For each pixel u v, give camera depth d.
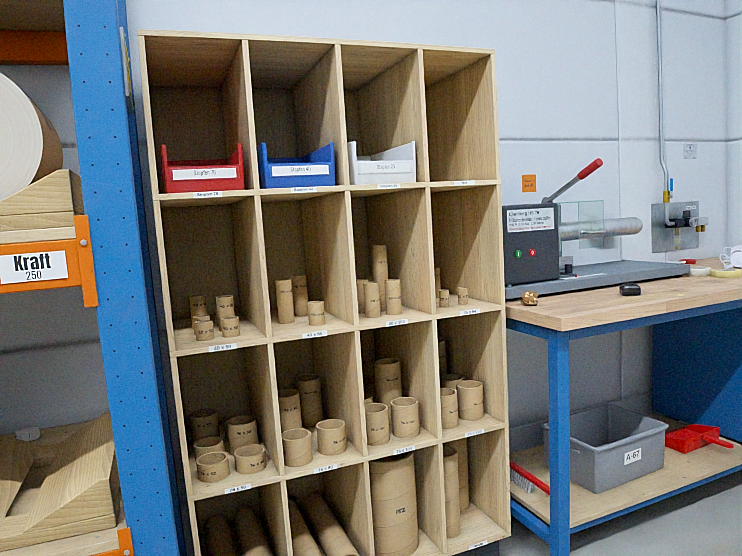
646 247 2.563
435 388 1.615
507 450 1.736
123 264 0.998
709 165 2.681
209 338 1.428
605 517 1.811
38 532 1.023
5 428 1.635
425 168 1.537
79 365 1.700
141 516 1.049
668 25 2.499
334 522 1.754
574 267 2.278
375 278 1.701
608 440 2.289
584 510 1.803
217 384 1.859
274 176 1.400
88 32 0.941
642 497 1.852
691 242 2.672
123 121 0.976
